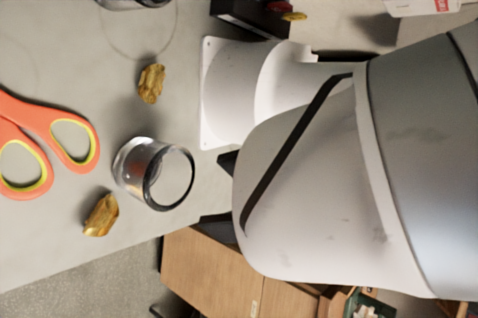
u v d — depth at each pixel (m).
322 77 0.270
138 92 0.269
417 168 0.066
